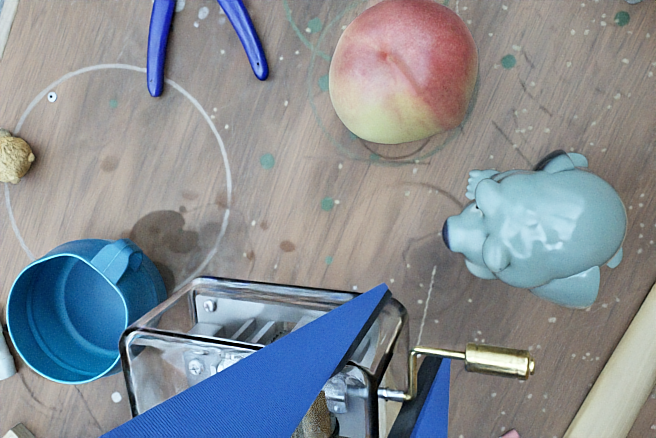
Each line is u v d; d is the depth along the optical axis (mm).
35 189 400
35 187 400
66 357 384
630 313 350
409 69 283
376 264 370
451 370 368
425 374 127
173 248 389
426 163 360
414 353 115
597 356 354
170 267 391
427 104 290
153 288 365
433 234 363
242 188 378
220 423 81
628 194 344
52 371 358
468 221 264
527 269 247
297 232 376
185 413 78
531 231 241
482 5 347
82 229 398
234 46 371
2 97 398
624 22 336
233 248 383
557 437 362
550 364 359
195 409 80
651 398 352
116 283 338
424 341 369
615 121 341
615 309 351
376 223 367
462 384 368
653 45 335
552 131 347
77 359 387
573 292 251
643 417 354
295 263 377
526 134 349
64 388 410
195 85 377
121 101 386
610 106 341
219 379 86
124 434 71
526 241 242
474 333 364
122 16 380
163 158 385
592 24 339
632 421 338
